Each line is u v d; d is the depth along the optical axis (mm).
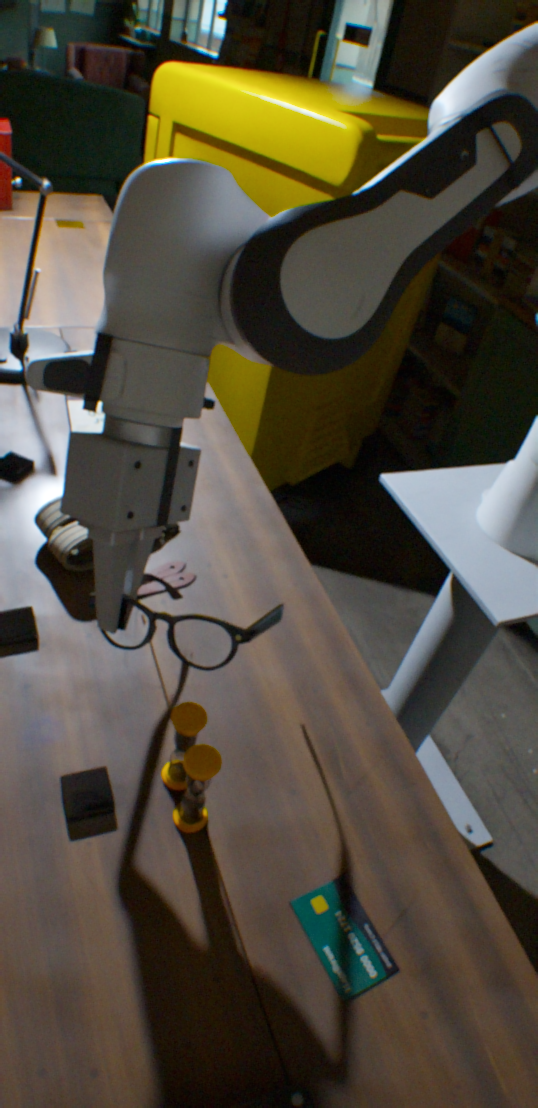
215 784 575
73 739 580
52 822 522
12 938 452
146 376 444
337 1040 442
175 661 665
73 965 448
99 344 434
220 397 1930
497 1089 431
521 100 397
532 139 402
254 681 665
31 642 649
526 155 403
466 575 929
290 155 1388
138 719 608
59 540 705
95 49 6203
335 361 402
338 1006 460
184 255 425
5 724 578
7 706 591
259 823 556
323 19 3430
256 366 1778
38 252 1414
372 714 663
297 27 3703
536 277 1983
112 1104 388
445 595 1144
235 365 1831
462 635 1140
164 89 1532
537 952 1388
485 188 398
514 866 1537
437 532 992
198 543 803
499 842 1578
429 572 2292
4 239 1443
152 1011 436
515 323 1917
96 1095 390
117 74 6421
